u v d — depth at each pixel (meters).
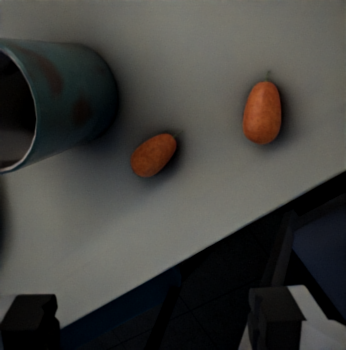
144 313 1.326
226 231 0.295
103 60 0.294
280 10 0.242
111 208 0.331
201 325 1.247
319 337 0.088
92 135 0.292
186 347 1.294
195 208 0.300
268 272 0.733
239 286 1.158
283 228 0.911
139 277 0.339
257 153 0.270
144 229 0.324
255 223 1.086
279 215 1.054
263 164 0.271
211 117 0.276
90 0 0.289
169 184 0.303
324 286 0.901
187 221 0.306
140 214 0.321
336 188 0.979
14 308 0.098
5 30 0.325
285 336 0.093
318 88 0.245
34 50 0.233
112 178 0.323
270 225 1.071
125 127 0.305
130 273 0.341
